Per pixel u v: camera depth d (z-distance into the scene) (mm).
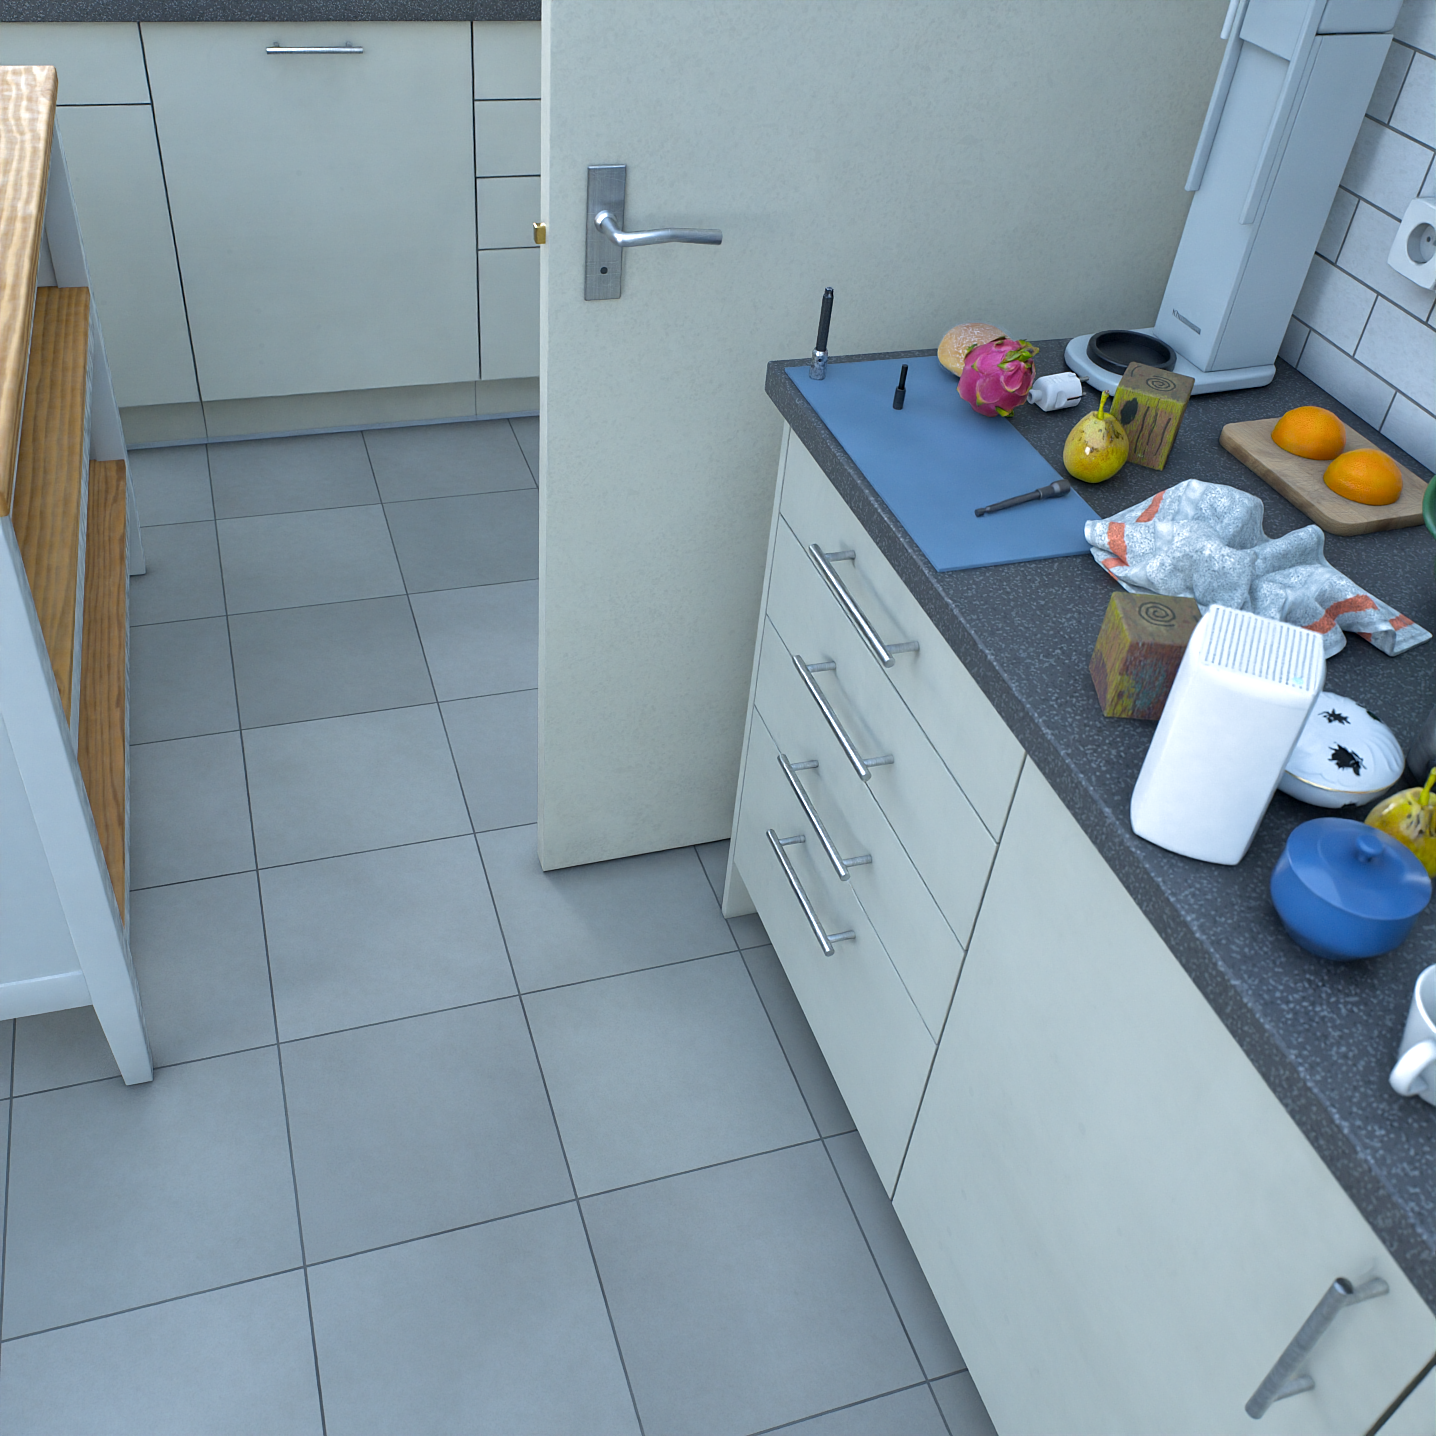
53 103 2058
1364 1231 885
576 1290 1678
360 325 2945
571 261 1564
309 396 3079
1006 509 1353
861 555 1469
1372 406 1550
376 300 2922
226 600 2649
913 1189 1581
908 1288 1714
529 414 3272
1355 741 1037
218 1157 1773
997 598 1243
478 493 3003
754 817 1934
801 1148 1850
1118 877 1039
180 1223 1702
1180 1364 1109
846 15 1487
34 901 1593
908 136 1595
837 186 1607
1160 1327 1130
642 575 1873
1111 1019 1133
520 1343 1624
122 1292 1633
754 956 2092
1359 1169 837
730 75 1489
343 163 2730
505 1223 1736
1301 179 1454
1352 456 1398
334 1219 1722
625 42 1434
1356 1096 864
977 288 1752
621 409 1703
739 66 1486
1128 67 1626
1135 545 1263
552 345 1621
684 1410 1581
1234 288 1513
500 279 2977
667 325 1651
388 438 3147
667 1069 1927
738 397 1744
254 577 2711
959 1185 1461
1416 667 1214
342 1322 1626
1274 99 1412
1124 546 1266
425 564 2789
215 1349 1592
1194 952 963
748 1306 1680
